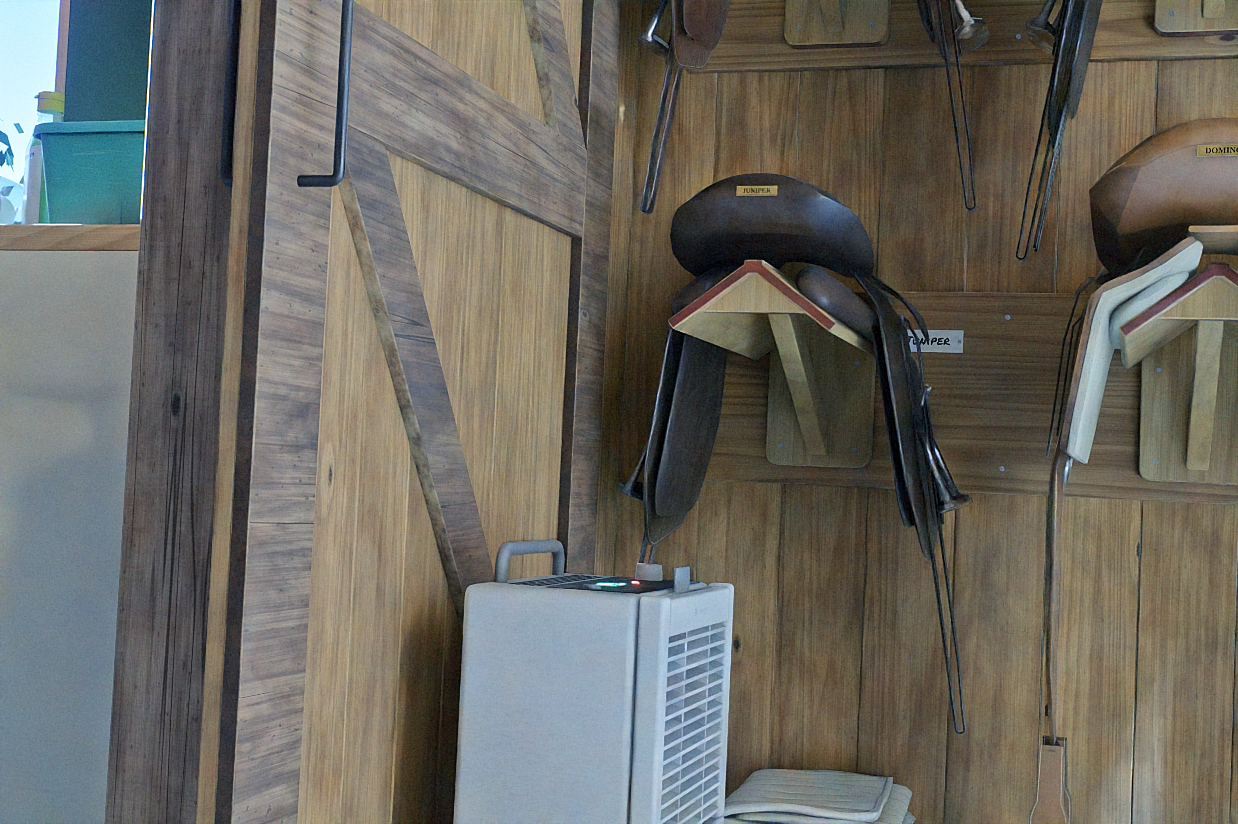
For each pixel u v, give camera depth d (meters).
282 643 1.623
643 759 1.792
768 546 2.765
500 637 1.848
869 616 2.710
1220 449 2.514
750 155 2.809
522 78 2.249
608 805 1.801
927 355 2.679
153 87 1.708
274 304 1.586
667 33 2.864
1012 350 2.640
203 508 1.666
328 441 1.744
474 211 2.103
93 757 1.814
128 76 2.441
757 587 2.767
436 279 1.997
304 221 1.637
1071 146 2.655
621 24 2.781
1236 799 2.534
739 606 2.775
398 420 1.907
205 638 1.657
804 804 2.352
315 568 1.726
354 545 1.813
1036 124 2.673
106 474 1.828
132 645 1.681
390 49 1.810
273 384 1.589
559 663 1.826
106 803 1.682
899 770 2.683
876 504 2.716
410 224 1.921
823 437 2.655
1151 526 2.590
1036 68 2.678
